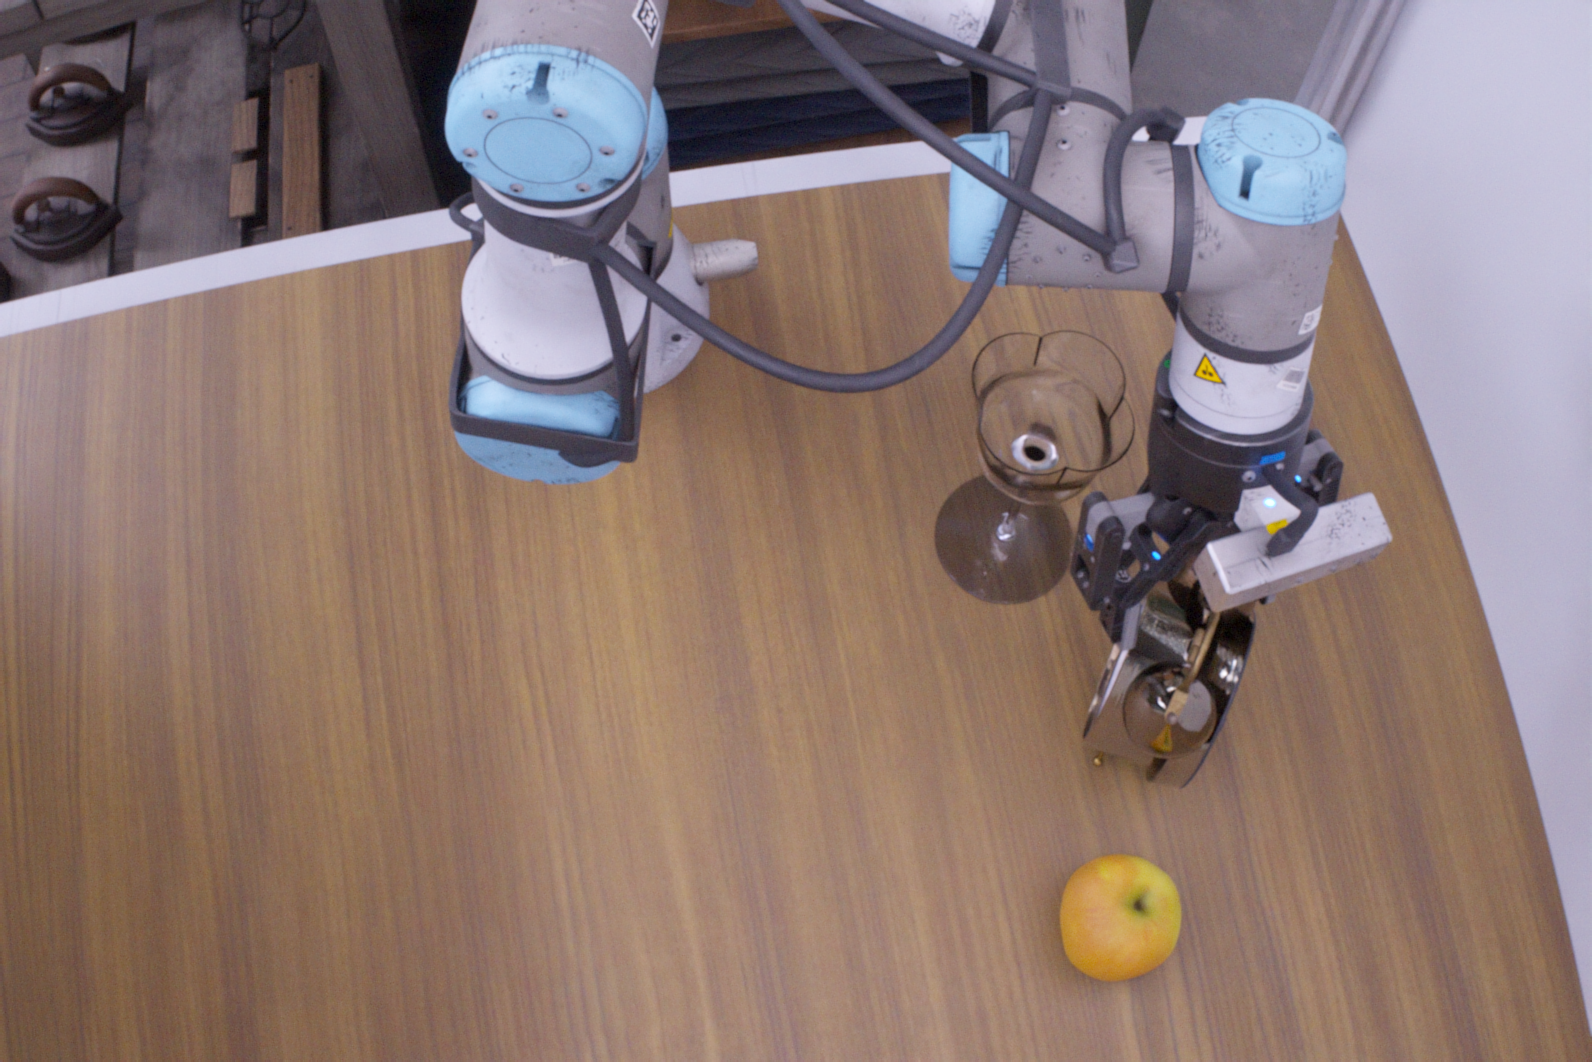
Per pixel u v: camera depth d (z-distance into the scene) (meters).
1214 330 0.619
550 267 0.646
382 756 0.853
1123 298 0.988
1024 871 0.839
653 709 0.870
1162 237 0.582
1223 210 0.576
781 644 0.888
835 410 0.948
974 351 0.968
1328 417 0.959
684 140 1.862
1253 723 0.876
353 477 0.921
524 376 0.713
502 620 0.888
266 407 0.939
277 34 1.936
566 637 0.886
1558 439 0.790
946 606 0.900
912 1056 0.797
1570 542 0.792
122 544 0.899
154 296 0.975
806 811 0.850
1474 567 0.915
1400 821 0.853
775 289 0.982
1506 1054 0.796
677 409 0.946
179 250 1.791
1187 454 0.668
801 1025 0.802
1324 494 0.735
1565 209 0.739
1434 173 0.879
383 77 1.564
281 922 0.811
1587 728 0.793
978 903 0.831
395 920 0.816
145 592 0.887
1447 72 0.833
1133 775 0.863
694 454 0.934
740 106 1.834
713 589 0.900
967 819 0.850
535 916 0.821
